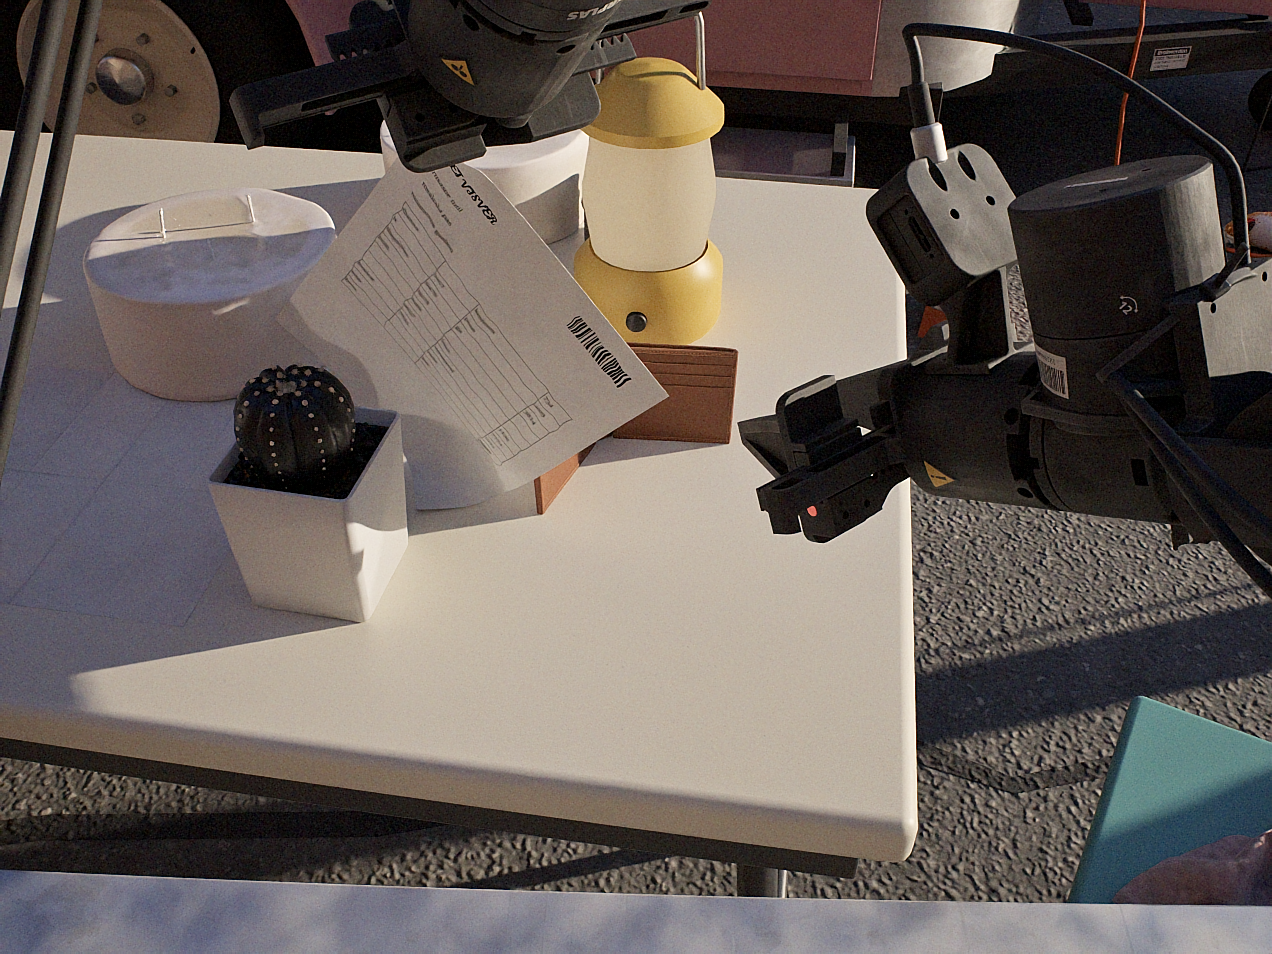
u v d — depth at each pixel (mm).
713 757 524
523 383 556
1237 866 753
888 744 530
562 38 344
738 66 2220
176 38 2193
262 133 377
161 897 428
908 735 535
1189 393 361
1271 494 336
